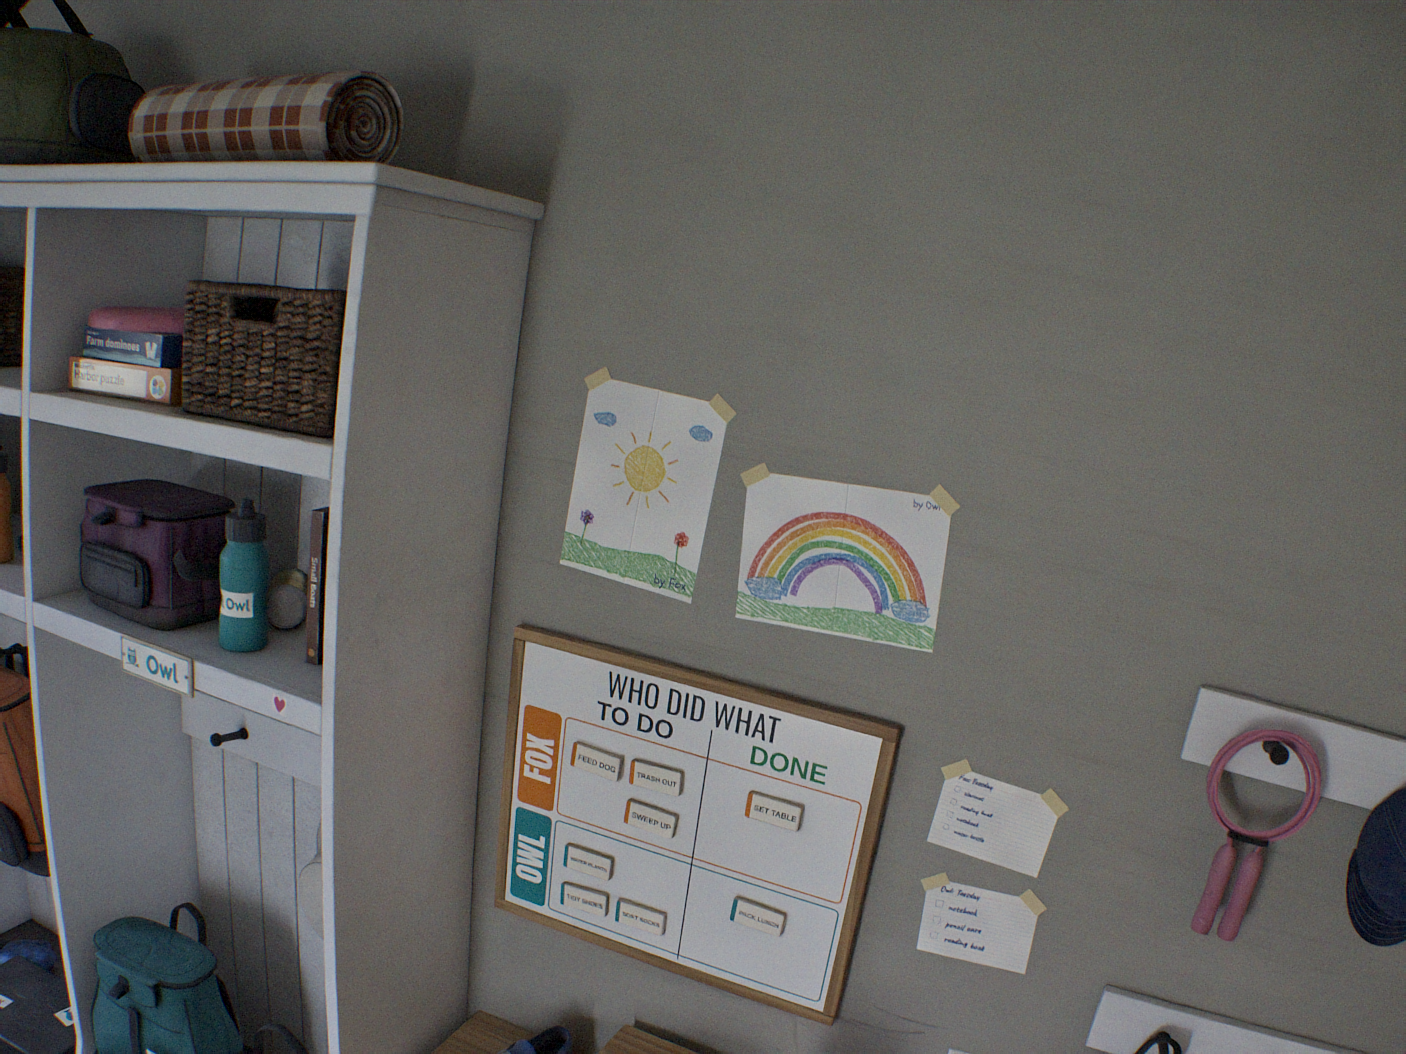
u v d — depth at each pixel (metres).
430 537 1.330
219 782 1.792
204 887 1.885
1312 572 1.148
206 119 1.176
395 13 1.331
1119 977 1.350
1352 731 1.156
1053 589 1.255
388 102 1.196
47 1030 1.718
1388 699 1.151
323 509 1.299
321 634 1.343
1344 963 1.243
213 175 1.084
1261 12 1.001
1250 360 1.113
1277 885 1.250
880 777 1.367
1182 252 1.106
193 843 1.855
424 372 1.224
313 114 1.109
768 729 1.406
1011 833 1.349
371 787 1.340
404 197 1.091
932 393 1.243
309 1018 1.875
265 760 1.709
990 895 1.380
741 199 1.253
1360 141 1.006
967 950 1.410
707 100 1.232
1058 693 1.285
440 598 1.388
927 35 1.129
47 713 1.468
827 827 1.415
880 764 1.362
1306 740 1.177
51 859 1.537
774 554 1.358
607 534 1.428
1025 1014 1.408
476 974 1.714
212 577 1.377
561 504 1.441
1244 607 1.185
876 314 1.239
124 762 1.648
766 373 1.302
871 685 1.362
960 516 1.270
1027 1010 1.405
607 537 1.429
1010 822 1.345
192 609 1.394
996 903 1.380
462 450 1.345
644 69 1.246
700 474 1.363
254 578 1.323
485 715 1.571
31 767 1.789
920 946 1.432
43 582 1.407
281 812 1.754
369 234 1.058
